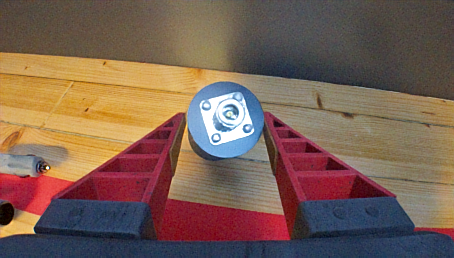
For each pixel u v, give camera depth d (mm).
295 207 83
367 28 252
